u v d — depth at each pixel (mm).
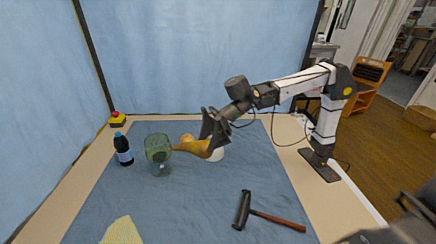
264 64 1006
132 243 523
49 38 681
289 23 909
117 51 945
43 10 667
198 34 917
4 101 531
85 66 885
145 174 747
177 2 837
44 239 539
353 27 3630
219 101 1131
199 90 1086
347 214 612
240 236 550
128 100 1101
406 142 2222
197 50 958
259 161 814
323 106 641
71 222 582
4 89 532
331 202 649
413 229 159
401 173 1810
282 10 867
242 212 614
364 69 2675
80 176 736
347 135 2331
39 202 630
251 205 636
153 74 1016
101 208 621
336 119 645
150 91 1078
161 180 722
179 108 1150
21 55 580
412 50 4268
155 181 718
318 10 852
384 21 3175
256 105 544
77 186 696
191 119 1107
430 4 5659
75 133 826
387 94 3422
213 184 708
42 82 660
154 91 1074
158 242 535
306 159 817
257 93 559
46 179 654
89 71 915
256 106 544
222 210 619
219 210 619
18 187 562
